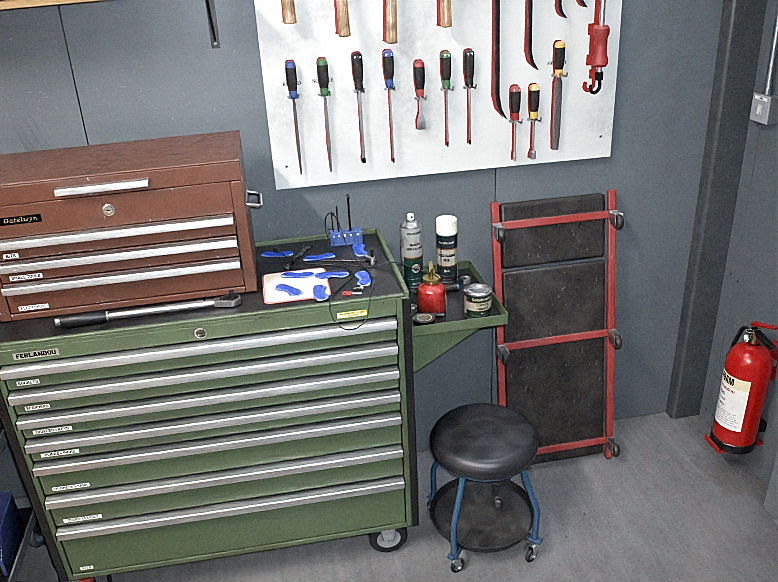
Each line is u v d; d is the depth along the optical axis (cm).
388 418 198.7
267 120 212.8
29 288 177.8
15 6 170.1
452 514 233.6
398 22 204.4
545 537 234.6
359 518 215.6
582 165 237.1
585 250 243.9
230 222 179.8
